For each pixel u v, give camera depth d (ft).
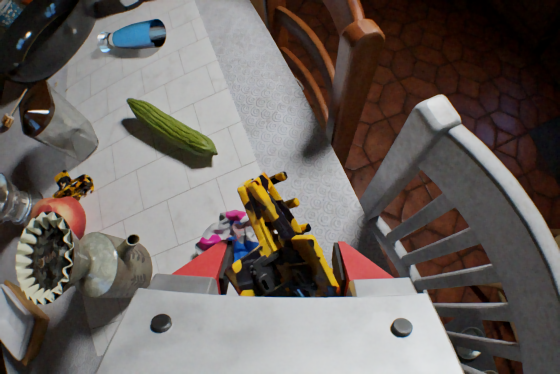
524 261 0.663
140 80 1.634
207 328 0.249
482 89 4.055
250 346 0.234
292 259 0.390
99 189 1.444
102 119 1.589
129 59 1.714
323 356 0.225
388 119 4.096
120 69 1.699
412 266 1.566
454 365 0.205
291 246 0.383
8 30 1.819
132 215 1.370
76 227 1.242
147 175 1.424
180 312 0.264
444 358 0.213
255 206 0.466
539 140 3.675
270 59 1.535
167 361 0.214
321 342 0.238
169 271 1.263
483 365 2.933
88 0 1.720
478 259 3.357
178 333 0.242
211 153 1.325
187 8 1.791
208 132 1.447
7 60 1.855
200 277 0.349
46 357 1.204
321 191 1.281
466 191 0.797
